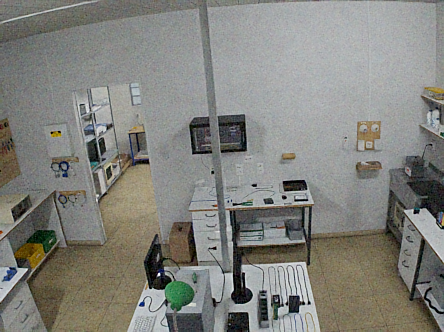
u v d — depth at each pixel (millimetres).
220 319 2243
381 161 4104
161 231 4657
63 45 3923
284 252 4299
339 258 4047
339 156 4128
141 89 4043
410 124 3920
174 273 2762
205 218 3892
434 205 3118
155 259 2522
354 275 3715
